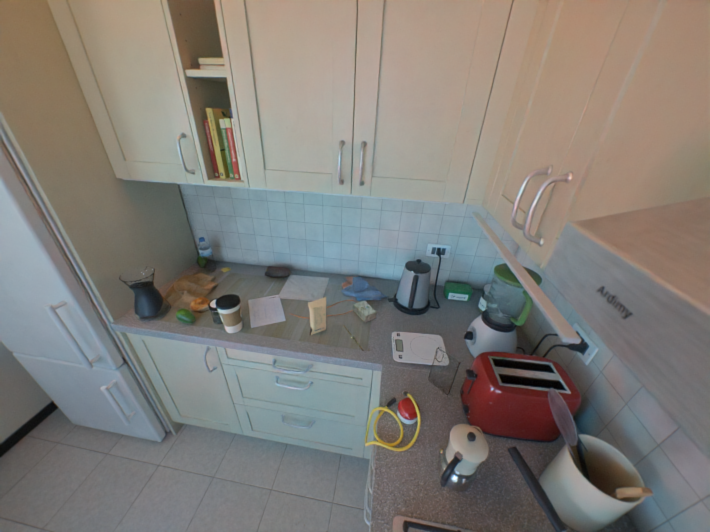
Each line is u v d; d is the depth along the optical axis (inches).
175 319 46.49
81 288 41.35
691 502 20.37
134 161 41.51
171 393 56.49
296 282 57.77
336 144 35.74
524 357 31.87
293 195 53.76
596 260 8.26
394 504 25.35
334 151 36.21
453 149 33.89
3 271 39.50
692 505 20.28
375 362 39.90
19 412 61.21
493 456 29.26
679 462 21.46
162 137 39.23
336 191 38.89
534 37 26.41
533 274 35.47
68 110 36.19
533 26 26.86
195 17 35.27
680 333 5.74
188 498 53.57
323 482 56.71
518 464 24.80
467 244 53.18
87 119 38.55
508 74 29.41
